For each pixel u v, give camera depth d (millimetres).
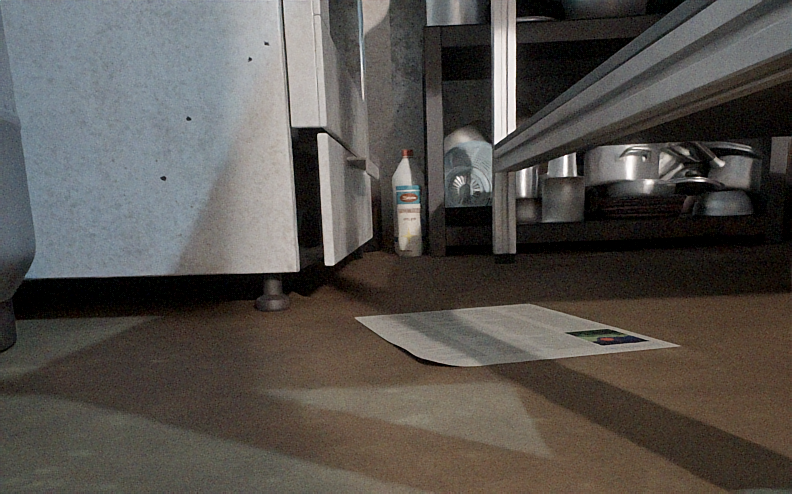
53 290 1177
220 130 783
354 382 492
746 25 364
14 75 776
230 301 961
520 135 1034
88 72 774
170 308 910
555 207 1661
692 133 1181
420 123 2063
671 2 1598
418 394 455
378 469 328
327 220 802
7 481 334
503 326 691
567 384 468
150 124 783
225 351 618
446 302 879
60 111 782
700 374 484
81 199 798
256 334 698
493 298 901
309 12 764
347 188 994
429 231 1637
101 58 772
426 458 340
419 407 426
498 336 641
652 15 1555
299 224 1098
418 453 347
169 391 486
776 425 375
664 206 1643
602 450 344
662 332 637
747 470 316
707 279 1021
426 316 770
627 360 532
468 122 2063
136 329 753
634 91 540
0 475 342
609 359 537
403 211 1687
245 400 456
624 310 768
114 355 618
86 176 793
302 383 495
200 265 809
